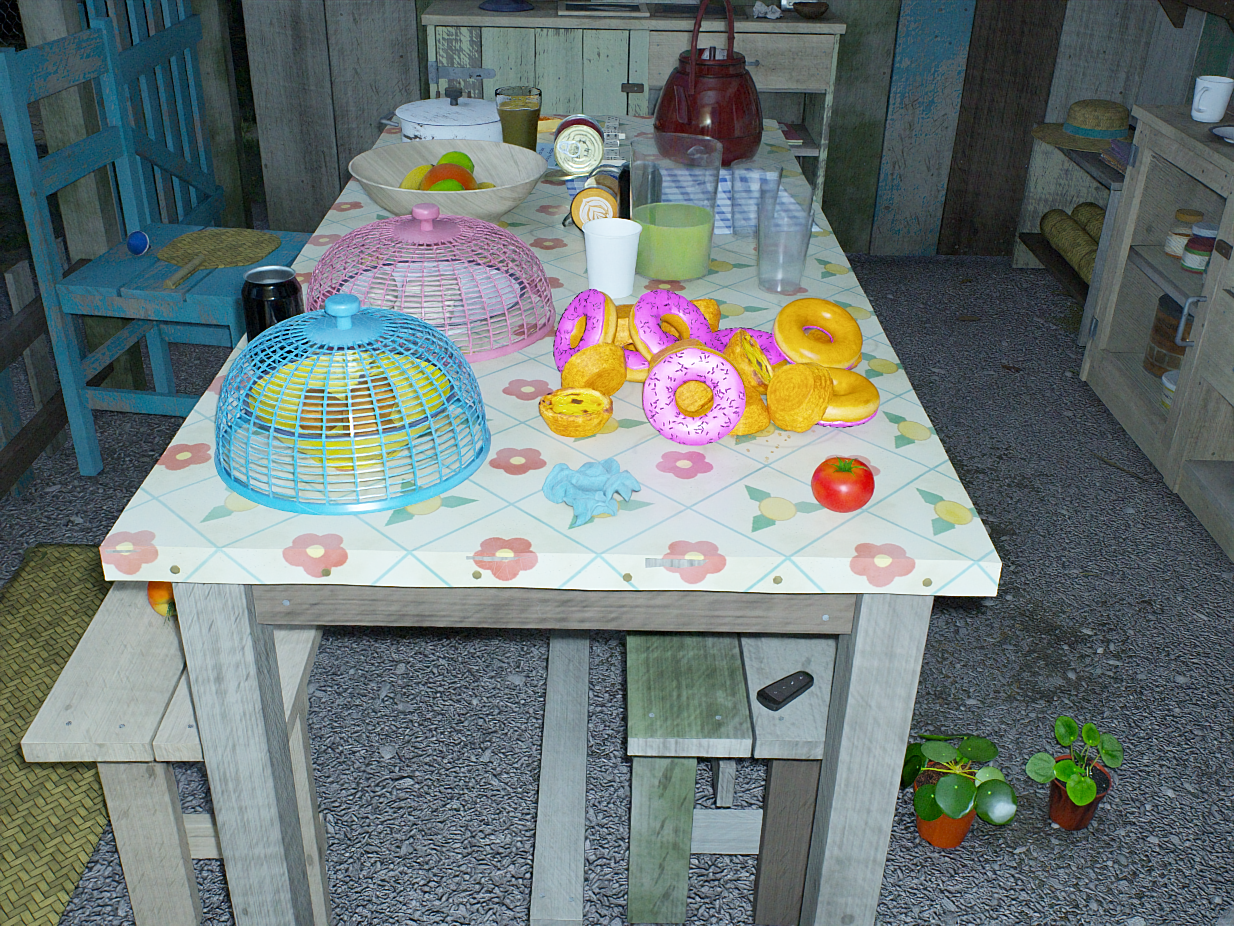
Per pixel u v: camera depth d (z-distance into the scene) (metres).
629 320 1.341
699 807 1.853
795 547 1.079
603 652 2.184
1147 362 3.103
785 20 3.423
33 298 2.634
